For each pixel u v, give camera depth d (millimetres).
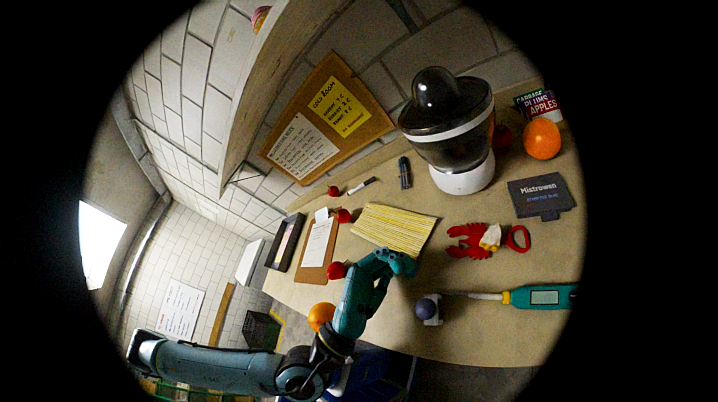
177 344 155
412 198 371
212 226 2084
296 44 215
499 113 234
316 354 166
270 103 429
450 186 258
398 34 198
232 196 1132
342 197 644
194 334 1444
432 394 498
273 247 913
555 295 68
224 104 431
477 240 201
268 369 153
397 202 405
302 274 575
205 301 1731
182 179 1052
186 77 306
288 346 1609
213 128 539
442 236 268
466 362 129
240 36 223
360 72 309
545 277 96
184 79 311
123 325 705
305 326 1602
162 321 1169
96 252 543
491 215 203
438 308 190
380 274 275
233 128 305
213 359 150
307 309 456
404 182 397
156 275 1306
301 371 150
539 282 101
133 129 463
